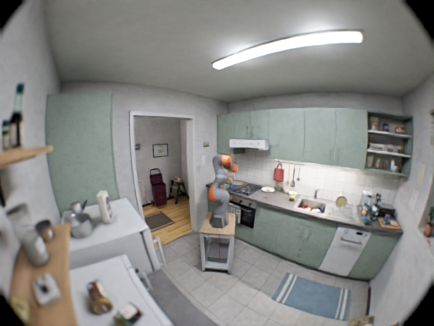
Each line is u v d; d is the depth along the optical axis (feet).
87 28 1.282
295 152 5.576
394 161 2.846
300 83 4.679
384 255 2.157
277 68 3.784
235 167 6.419
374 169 3.383
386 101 2.939
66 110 2.253
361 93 3.771
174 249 6.628
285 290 3.837
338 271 3.516
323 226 4.228
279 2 1.237
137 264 2.217
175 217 9.897
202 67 4.041
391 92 2.461
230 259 4.881
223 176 5.230
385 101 2.979
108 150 3.253
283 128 5.803
